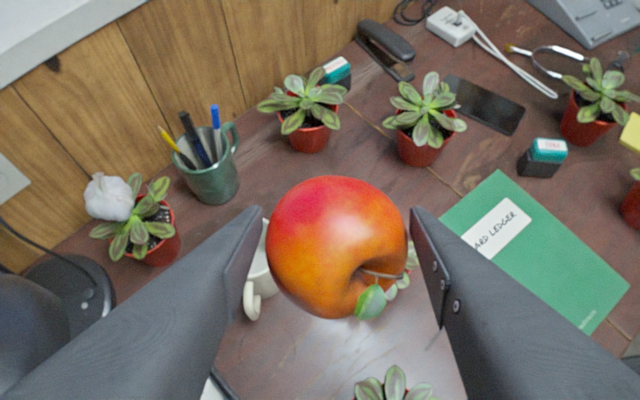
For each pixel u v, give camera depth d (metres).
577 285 0.549
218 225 0.632
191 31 0.561
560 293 0.546
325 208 0.163
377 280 0.178
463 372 0.102
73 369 0.079
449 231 0.149
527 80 0.741
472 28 0.779
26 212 0.565
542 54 0.776
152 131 0.634
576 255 0.569
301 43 0.730
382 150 0.683
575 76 0.747
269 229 0.177
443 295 0.121
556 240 0.582
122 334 0.091
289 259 0.163
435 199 0.637
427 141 0.590
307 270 0.159
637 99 0.576
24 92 0.453
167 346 0.089
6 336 0.188
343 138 0.697
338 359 0.535
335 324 0.556
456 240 0.141
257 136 0.707
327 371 0.529
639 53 0.775
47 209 0.588
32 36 0.414
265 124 0.718
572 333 0.088
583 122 0.620
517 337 0.088
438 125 0.624
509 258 0.573
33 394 0.072
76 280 0.577
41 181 0.550
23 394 0.071
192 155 0.633
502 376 0.081
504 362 0.083
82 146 0.562
